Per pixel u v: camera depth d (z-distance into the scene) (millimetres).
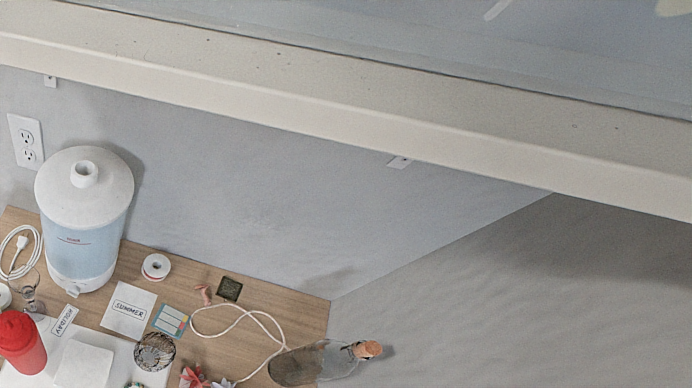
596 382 292
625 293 294
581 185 154
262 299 702
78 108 496
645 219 298
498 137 149
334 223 519
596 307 309
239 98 172
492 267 410
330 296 687
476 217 431
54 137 564
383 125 160
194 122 451
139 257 746
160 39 178
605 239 319
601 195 154
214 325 689
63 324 703
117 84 189
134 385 650
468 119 153
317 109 164
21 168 669
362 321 592
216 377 656
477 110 154
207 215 602
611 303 300
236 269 718
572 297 328
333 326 664
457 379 404
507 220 412
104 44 179
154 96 187
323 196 483
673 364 257
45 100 504
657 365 264
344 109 160
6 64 202
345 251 563
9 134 595
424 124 154
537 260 367
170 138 486
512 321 370
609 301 302
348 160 424
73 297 722
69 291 677
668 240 281
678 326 261
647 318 277
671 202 147
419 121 154
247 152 463
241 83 166
